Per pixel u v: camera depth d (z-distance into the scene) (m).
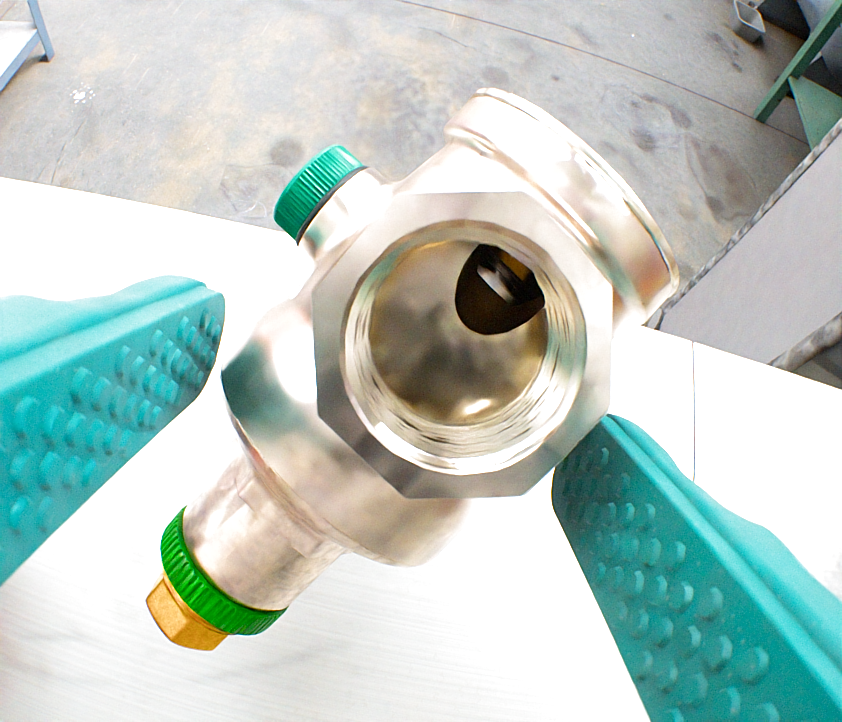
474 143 0.080
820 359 0.593
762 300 0.770
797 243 0.720
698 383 0.194
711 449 0.185
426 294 0.079
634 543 0.062
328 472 0.077
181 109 1.365
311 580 0.101
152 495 0.156
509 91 1.542
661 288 0.081
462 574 0.159
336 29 1.556
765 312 0.746
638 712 0.149
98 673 0.135
